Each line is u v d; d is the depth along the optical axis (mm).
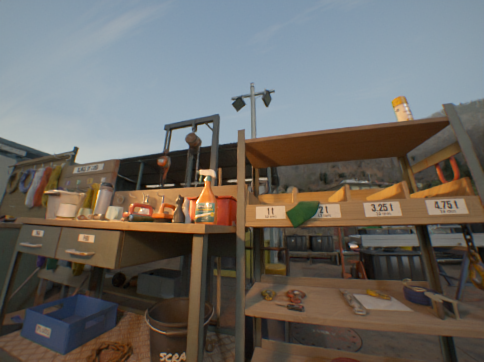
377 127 743
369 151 974
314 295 835
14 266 922
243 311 686
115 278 1591
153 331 671
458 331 484
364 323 565
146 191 1523
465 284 1716
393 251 2279
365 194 1020
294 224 722
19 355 722
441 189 712
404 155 1010
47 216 1013
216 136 1862
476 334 468
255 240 1151
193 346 515
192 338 523
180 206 694
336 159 1100
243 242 769
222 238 1209
